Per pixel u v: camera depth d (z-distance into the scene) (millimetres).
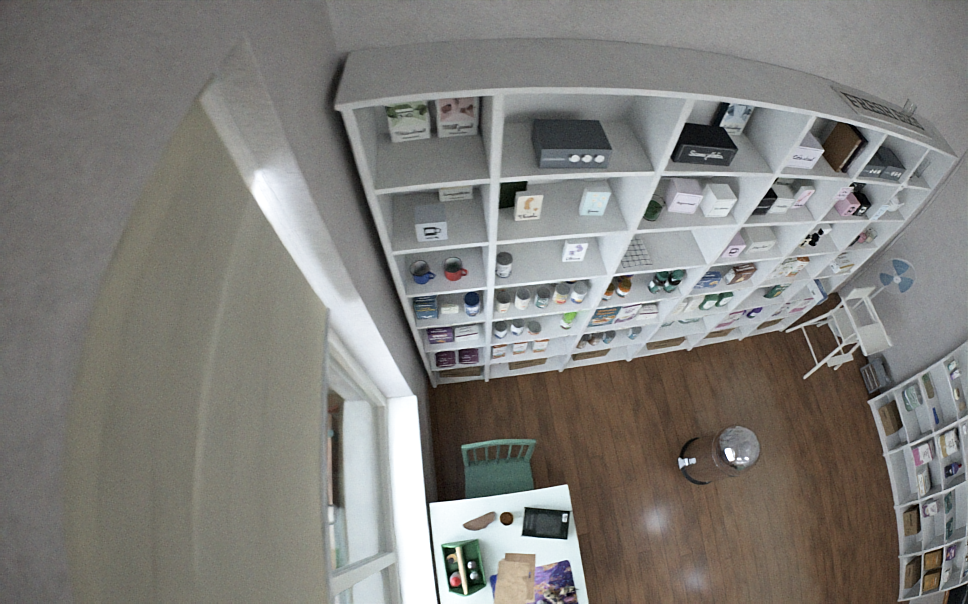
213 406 529
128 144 270
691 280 2096
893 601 1644
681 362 3125
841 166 1375
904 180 1419
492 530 1833
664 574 2252
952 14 615
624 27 1112
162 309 439
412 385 2209
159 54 294
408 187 1225
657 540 2389
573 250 1826
